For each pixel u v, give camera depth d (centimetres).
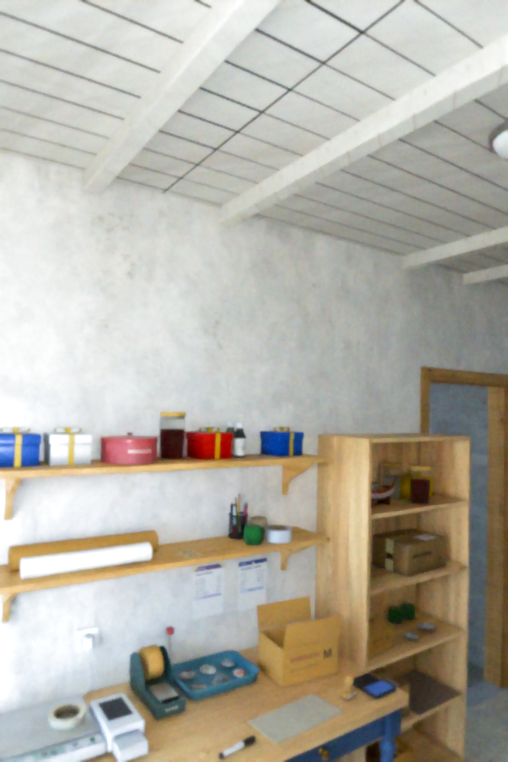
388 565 247.0
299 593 237.8
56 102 142.5
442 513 269.1
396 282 280.5
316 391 246.7
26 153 172.6
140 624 195.0
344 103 140.9
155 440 181.5
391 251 274.3
